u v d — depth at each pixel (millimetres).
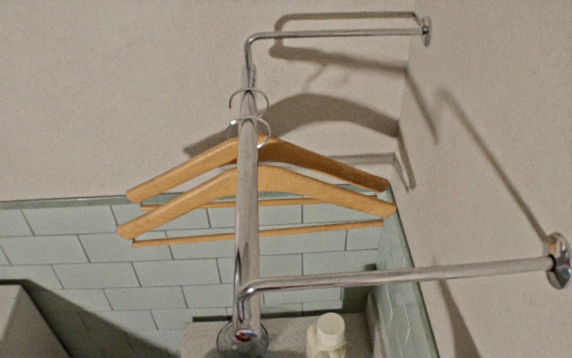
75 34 773
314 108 906
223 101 882
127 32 779
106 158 949
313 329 1079
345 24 799
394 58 846
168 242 778
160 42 796
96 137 913
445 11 645
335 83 873
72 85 835
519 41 452
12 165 942
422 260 823
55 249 1109
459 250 647
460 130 623
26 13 740
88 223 1059
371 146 974
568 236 388
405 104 882
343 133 948
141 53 807
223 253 1153
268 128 655
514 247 488
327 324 1010
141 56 810
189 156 960
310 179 723
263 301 1297
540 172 430
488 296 556
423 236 812
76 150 930
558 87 391
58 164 949
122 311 1290
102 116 883
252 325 420
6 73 807
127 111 881
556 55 390
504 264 396
